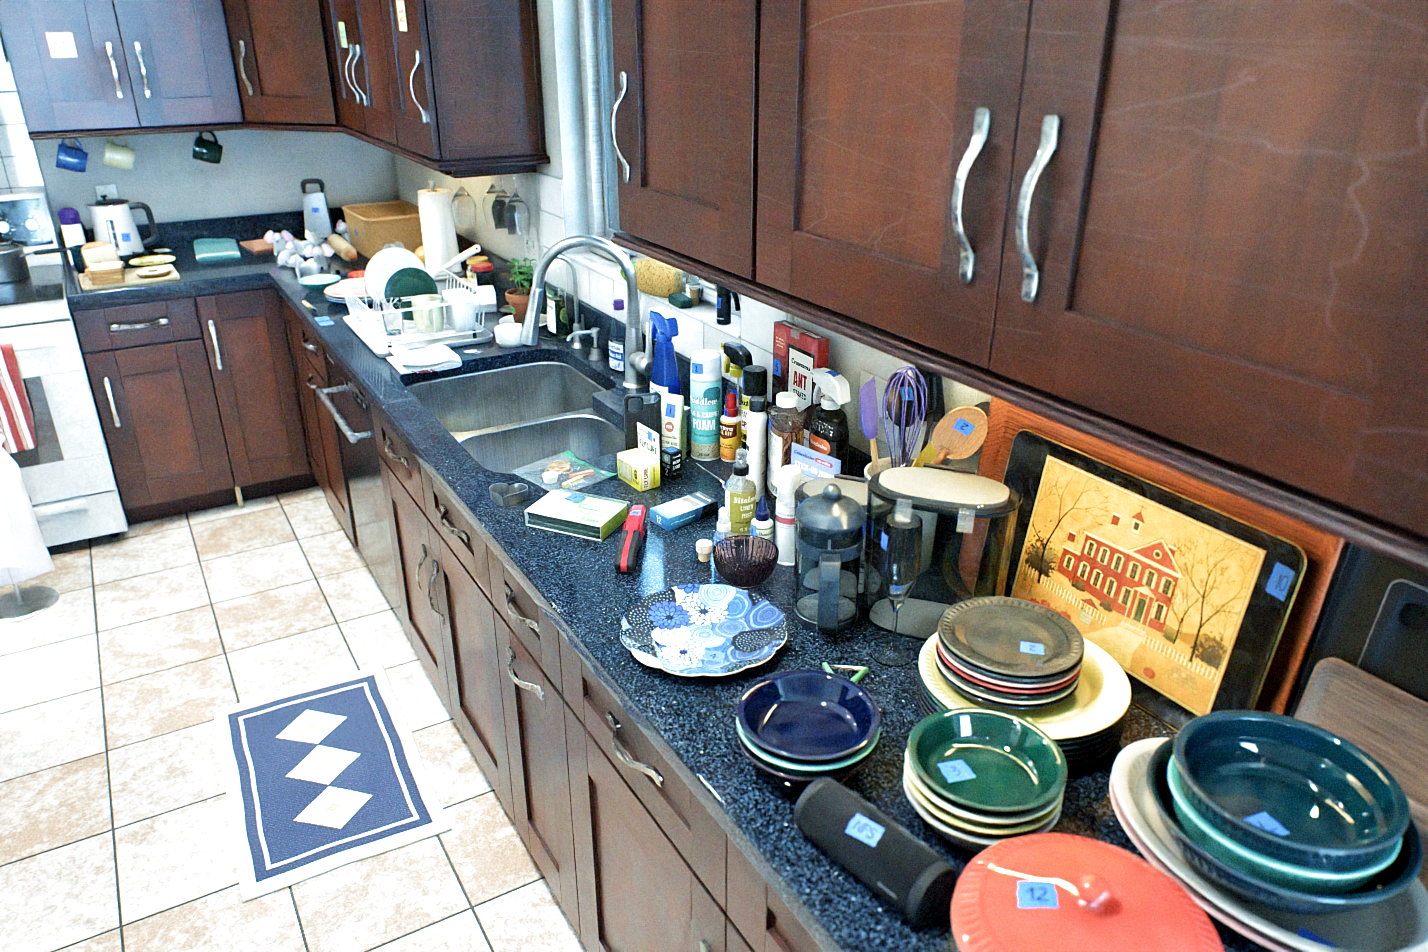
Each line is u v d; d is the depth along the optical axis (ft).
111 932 7.103
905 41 3.831
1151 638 4.517
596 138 9.338
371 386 8.433
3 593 11.248
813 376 6.145
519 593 6.143
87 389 11.480
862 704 4.177
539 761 6.673
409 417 7.787
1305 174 2.676
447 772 8.595
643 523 5.947
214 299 12.018
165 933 7.095
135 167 12.911
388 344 9.135
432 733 9.059
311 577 11.561
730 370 7.001
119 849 7.807
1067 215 3.320
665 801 4.774
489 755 7.805
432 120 9.054
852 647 4.965
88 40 11.378
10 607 10.910
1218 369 2.974
